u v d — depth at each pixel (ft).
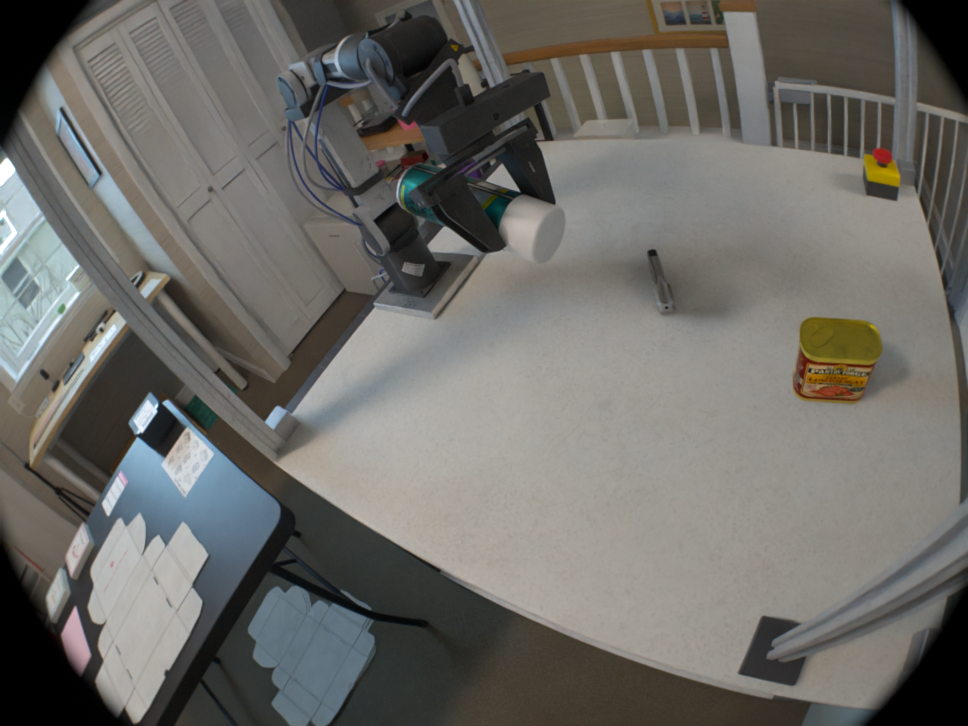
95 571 2.567
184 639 1.961
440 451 1.966
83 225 1.272
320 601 4.496
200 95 5.392
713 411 1.642
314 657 4.012
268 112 6.476
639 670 3.131
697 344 1.868
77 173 5.440
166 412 3.438
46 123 4.549
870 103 5.247
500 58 3.165
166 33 4.514
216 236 6.308
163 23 4.398
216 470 2.879
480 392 2.112
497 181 3.434
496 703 3.293
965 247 3.265
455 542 1.656
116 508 3.024
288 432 2.327
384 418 2.204
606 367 1.963
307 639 4.188
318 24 8.814
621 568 1.386
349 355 2.626
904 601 0.323
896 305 1.555
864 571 1.013
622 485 1.589
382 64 1.227
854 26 4.418
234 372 7.483
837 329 1.352
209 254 6.242
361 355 2.586
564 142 3.549
